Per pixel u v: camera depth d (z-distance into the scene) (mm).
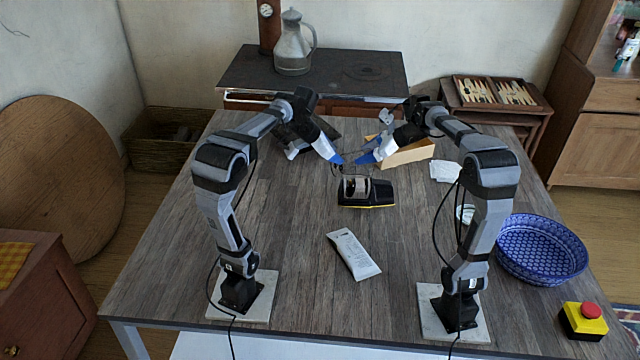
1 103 1682
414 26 2364
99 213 2102
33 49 1830
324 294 1035
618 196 2511
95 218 2071
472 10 2282
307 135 1036
